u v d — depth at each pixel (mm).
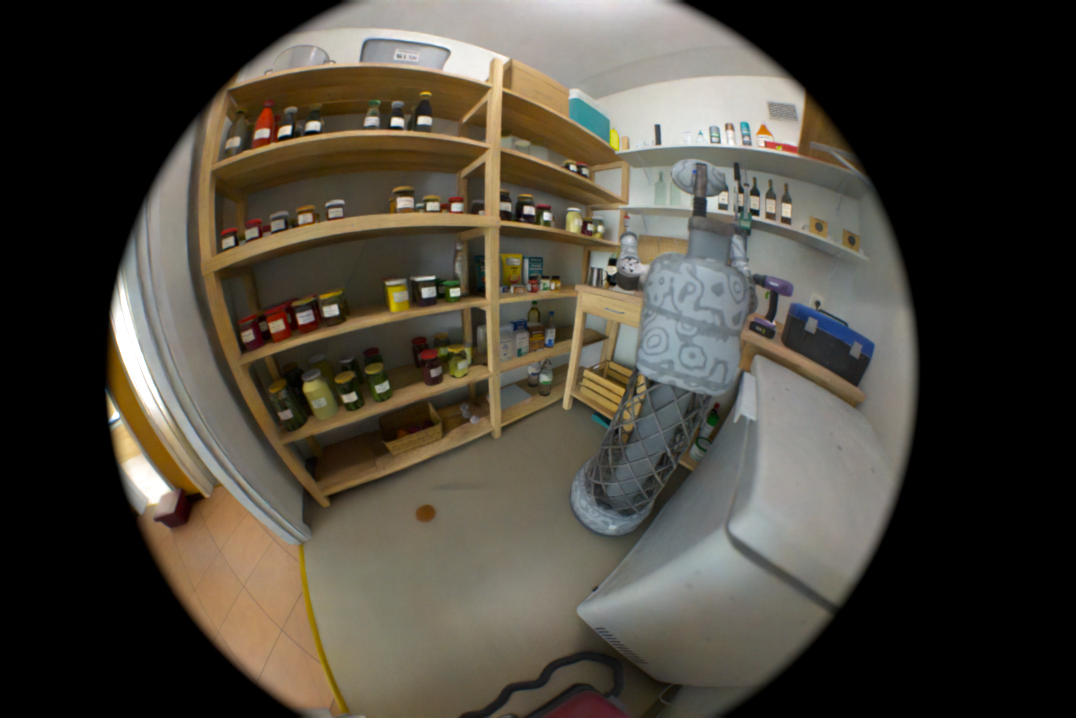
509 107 611
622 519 688
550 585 611
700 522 228
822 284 393
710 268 306
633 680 217
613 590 350
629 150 829
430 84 395
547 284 1168
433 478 1051
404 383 995
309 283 716
